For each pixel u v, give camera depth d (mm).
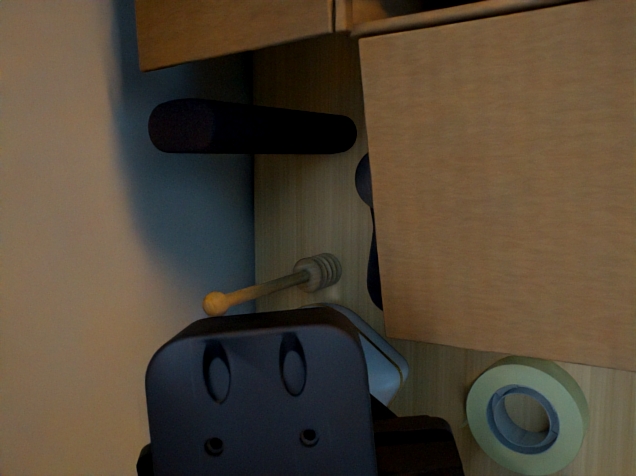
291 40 205
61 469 299
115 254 315
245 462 129
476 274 197
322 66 363
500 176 184
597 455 309
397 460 197
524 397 324
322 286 360
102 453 319
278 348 128
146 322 337
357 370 128
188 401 129
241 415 129
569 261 181
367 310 367
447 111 186
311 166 376
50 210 282
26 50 267
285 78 378
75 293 296
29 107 269
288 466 129
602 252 175
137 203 324
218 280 385
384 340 353
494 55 175
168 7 242
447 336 209
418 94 189
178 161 347
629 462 302
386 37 189
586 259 178
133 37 314
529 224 183
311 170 376
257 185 399
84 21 290
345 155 362
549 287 186
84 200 296
